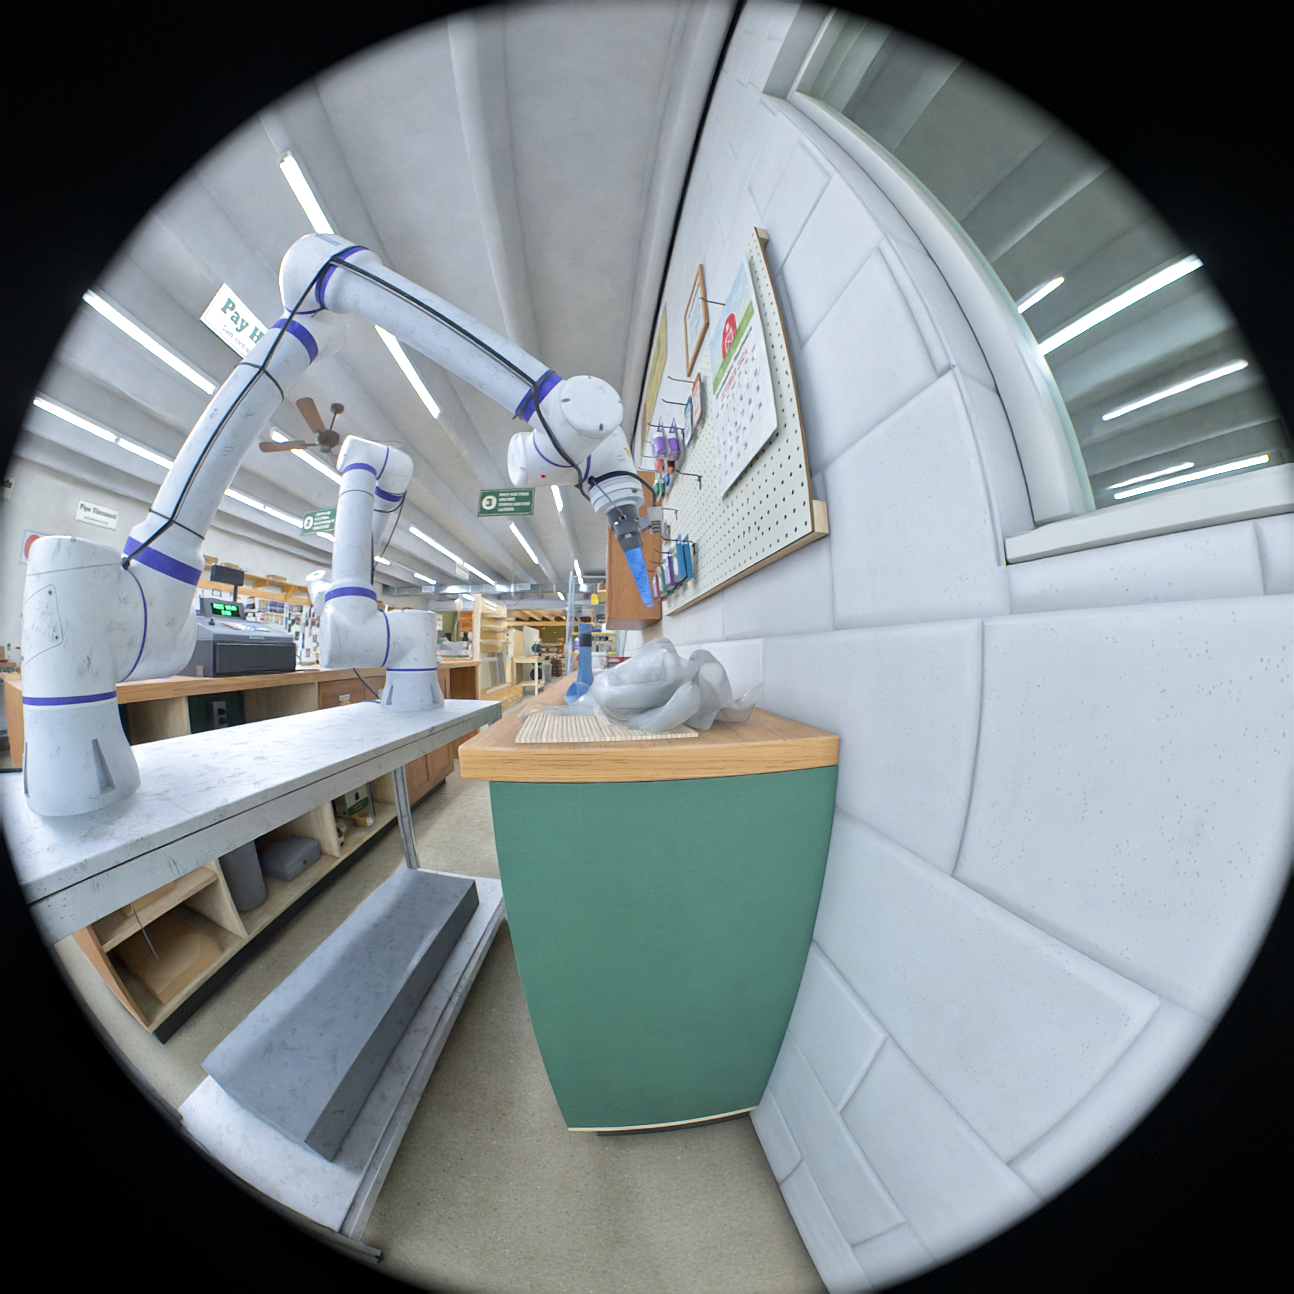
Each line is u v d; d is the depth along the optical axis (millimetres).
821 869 385
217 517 3170
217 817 205
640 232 1257
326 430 1925
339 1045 308
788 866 379
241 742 421
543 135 571
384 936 670
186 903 459
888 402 271
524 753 340
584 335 2133
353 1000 434
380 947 626
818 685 440
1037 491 182
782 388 426
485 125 383
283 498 3466
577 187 924
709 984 369
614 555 1631
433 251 1145
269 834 1079
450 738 830
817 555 435
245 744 417
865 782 339
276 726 573
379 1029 397
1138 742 88
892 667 309
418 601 12067
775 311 402
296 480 3020
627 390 2570
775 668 562
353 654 795
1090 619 123
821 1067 284
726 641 807
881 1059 203
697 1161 305
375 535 1101
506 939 1036
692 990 366
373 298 287
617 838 353
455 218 962
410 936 701
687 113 428
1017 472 192
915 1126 115
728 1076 379
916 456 253
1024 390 165
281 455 2641
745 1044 380
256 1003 381
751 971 376
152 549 206
